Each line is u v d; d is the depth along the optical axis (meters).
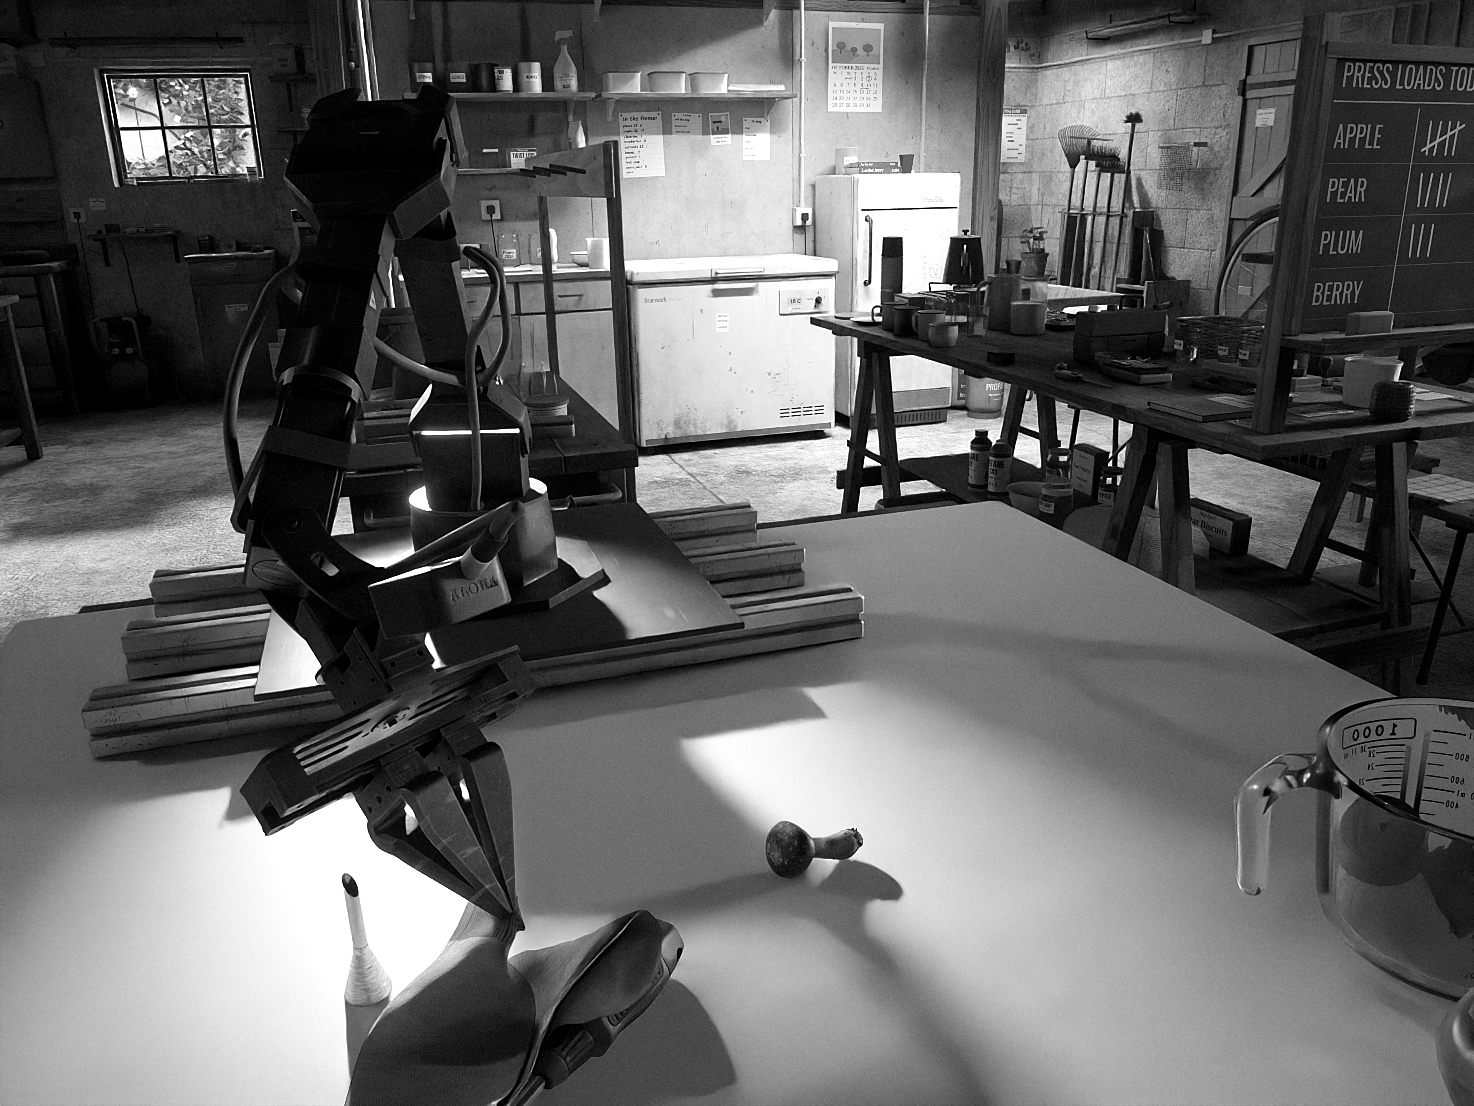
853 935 0.581
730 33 5.111
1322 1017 0.513
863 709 0.829
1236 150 6.455
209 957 0.572
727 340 4.931
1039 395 3.636
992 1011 0.524
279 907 0.612
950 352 2.913
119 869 0.648
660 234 5.302
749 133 5.285
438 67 4.759
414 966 0.564
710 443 5.217
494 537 0.441
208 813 0.707
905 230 5.109
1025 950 0.566
